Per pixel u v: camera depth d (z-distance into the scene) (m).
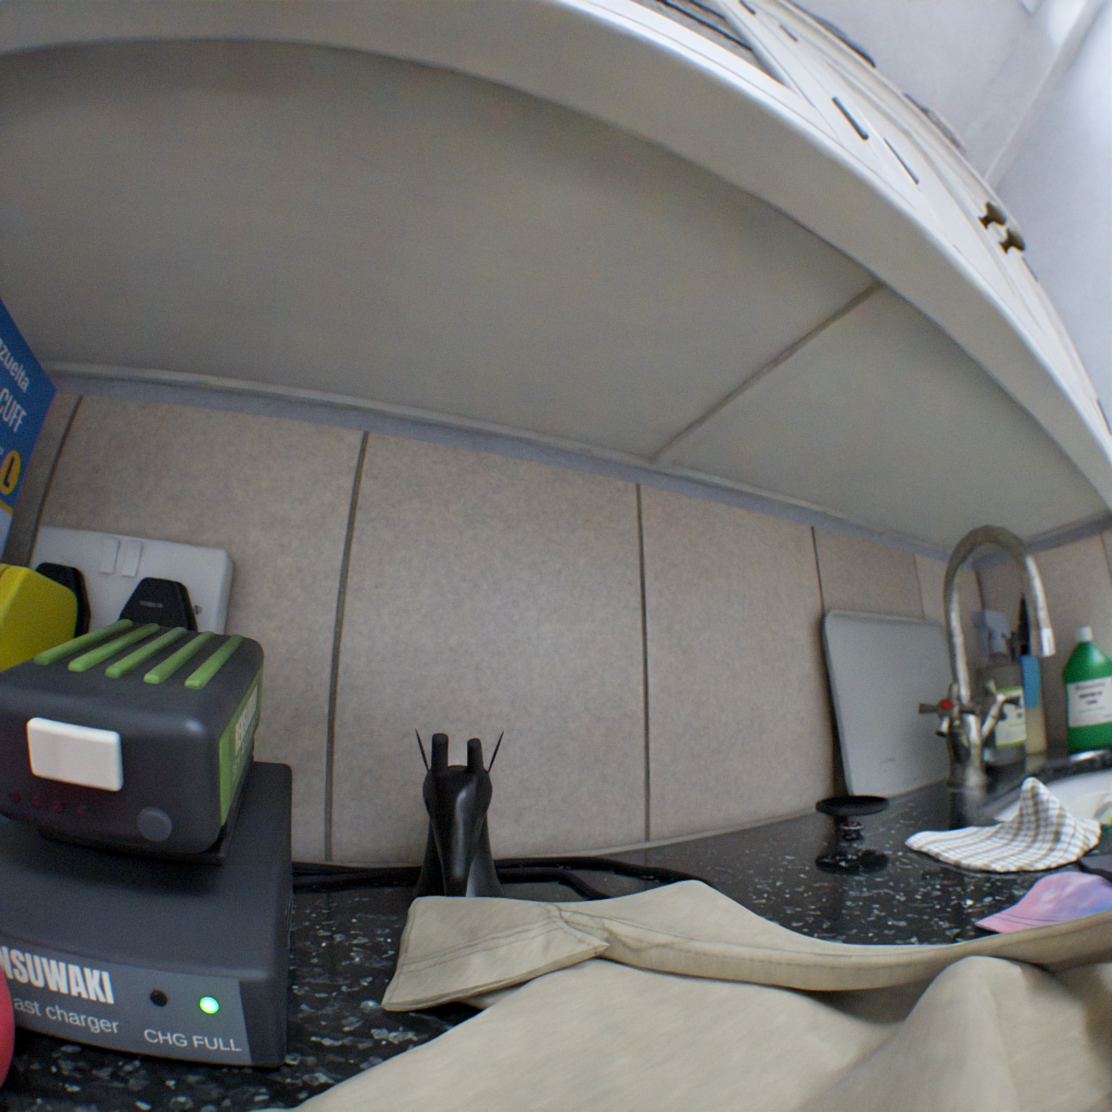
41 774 0.083
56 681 0.099
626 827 0.384
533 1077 0.087
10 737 0.083
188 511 0.311
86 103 0.110
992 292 0.212
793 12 0.389
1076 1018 0.062
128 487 0.294
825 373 0.347
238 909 0.115
